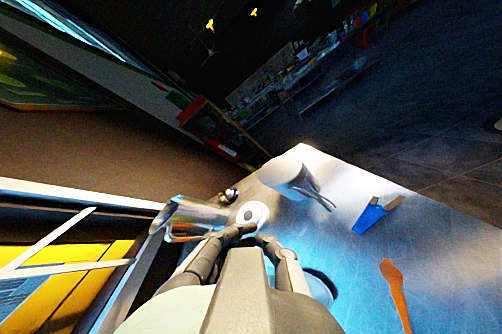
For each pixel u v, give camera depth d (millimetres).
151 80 1481
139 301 209
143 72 1507
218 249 83
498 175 562
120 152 407
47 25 710
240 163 1398
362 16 1482
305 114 2314
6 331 162
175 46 3764
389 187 170
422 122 931
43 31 631
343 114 1600
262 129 3284
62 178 259
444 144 759
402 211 147
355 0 5009
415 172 747
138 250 257
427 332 93
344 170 228
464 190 589
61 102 390
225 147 999
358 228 143
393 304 109
